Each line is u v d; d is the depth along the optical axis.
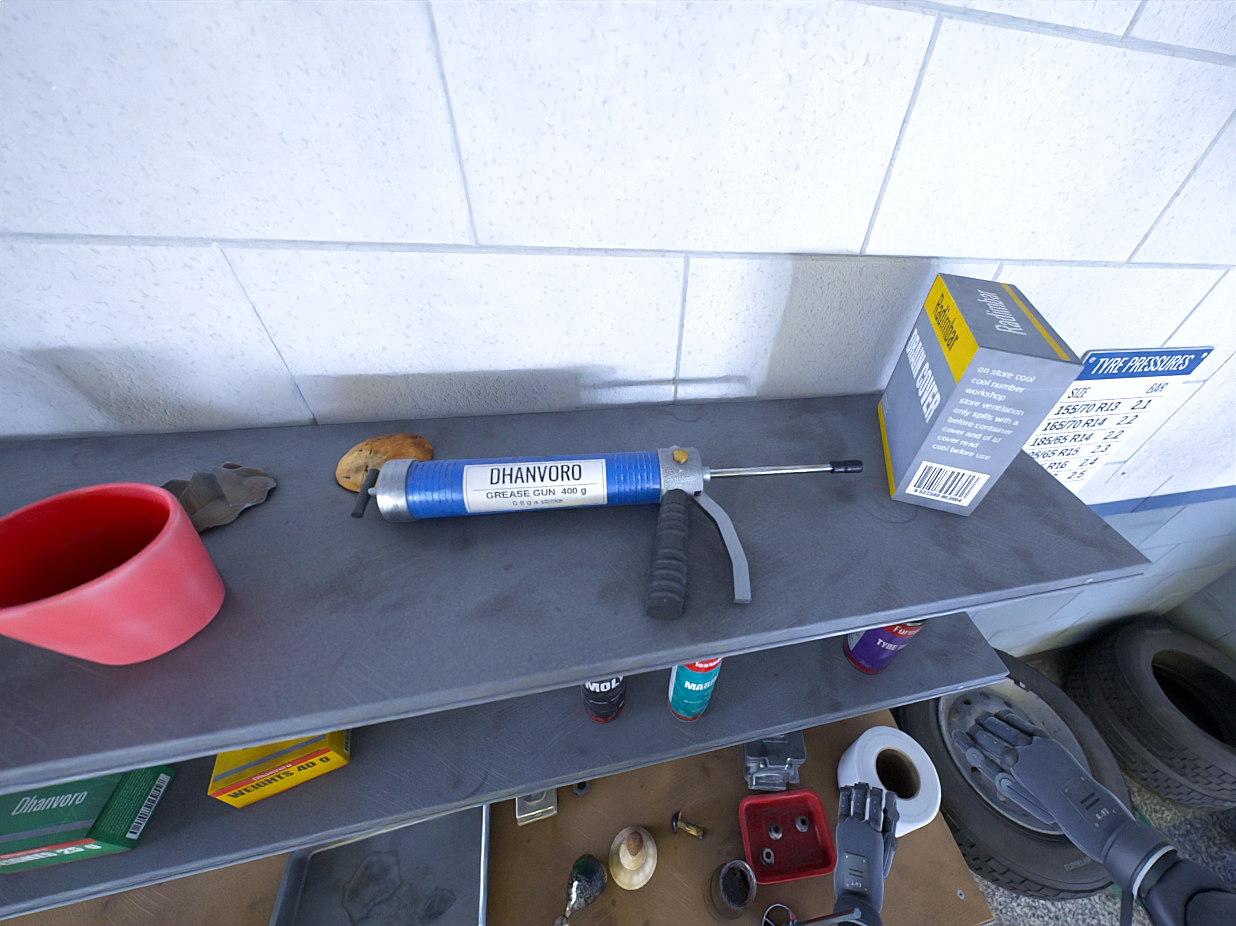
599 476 0.442
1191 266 0.695
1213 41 0.483
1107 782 1.072
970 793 1.029
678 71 0.400
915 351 0.563
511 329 0.520
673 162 0.446
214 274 0.423
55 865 0.440
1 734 0.290
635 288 0.520
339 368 0.506
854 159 0.482
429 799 0.504
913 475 0.502
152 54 0.328
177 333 0.448
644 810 0.833
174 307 0.433
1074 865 0.951
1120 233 0.621
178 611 0.324
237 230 0.405
